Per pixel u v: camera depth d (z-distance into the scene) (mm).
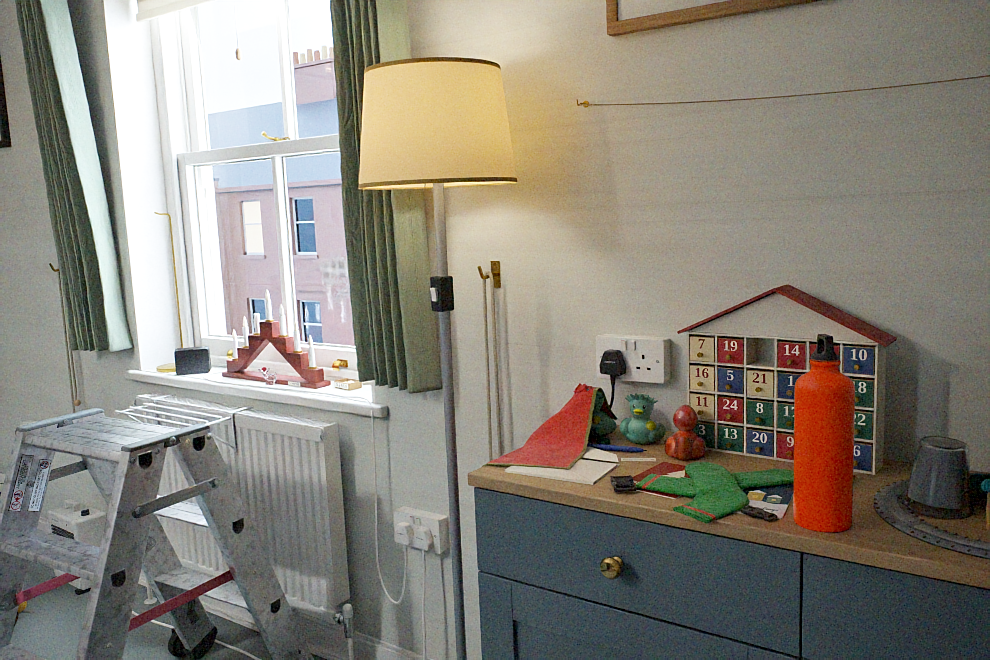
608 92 1609
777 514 1163
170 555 2246
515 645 1415
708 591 1185
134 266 2663
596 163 1645
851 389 1076
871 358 1292
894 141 1332
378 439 2109
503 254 1805
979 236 1281
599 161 1640
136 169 2653
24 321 3119
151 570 2197
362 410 2085
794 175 1429
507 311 1820
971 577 977
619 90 1595
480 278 1850
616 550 1265
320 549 2164
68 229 2648
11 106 2953
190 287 2769
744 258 1499
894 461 1376
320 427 2099
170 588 2250
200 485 1835
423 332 1868
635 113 1582
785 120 1425
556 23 1653
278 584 2054
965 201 1286
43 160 2630
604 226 1654
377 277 1918
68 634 2514
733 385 1436
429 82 1466
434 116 1468
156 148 2706
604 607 1292
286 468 2210
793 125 1418
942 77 1281
